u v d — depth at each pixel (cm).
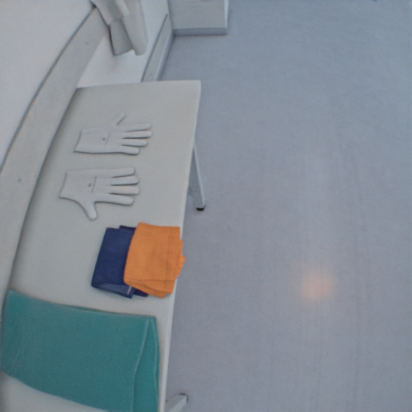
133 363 58.3
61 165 86.0
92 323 62.8
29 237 75.7
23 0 60.6
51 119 86.4
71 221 77.2
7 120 67.5
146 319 63.2
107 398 54.4
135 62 162.4
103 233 75.2
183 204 79.0
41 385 55.0
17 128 72.2
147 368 58.3
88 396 54.4
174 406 91.2
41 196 81.5
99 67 119.3
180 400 104.8
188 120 90.3
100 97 98.3
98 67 118.4
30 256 73.0
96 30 106.4
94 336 61.3
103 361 58.7
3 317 61.9
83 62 101.3
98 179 82.2
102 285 67.1
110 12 109.7
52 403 54.8
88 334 61.4
